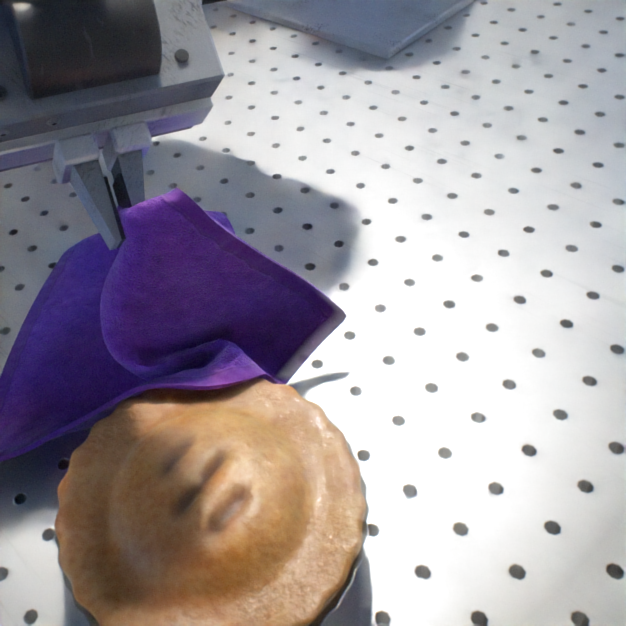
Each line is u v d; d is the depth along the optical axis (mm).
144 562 283
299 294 367
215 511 286
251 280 352
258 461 300
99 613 275
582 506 313
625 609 282
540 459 332
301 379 385
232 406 333
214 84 332
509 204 455
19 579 331
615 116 501
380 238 452
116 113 330
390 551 313
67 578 294
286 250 458
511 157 487
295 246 459
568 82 538
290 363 372
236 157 538
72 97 310
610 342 370
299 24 657
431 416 356
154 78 320
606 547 300
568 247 424
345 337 406
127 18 301
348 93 575
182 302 350
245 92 601
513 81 550
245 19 697
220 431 313
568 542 303
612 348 371
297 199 492
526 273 412
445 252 434
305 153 528
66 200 534
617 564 294
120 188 332
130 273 332
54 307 451
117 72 310
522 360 371
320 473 302
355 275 433
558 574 295
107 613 275
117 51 304
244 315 367
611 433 335
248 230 480
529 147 492
